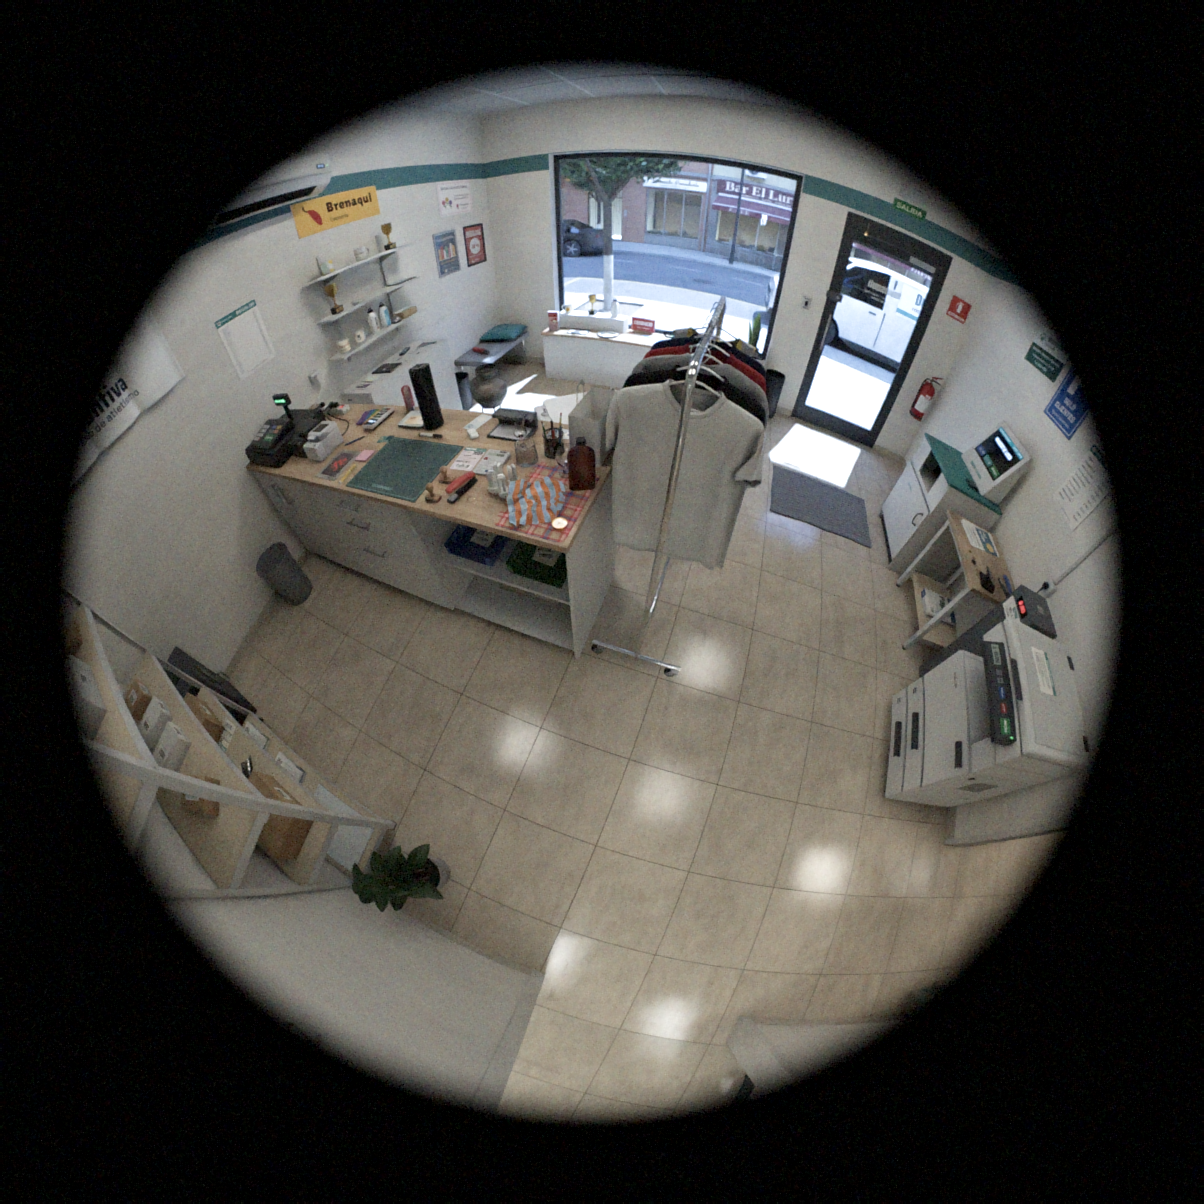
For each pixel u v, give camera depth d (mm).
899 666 1959
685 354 1057
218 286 972
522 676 1999
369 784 1638
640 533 1451
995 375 1533
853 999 906
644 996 1086
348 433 1718
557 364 3595
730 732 1819
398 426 1704
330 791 1489
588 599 1846
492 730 1838
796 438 3235
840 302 2270
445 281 2621
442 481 1422
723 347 1182
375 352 2348
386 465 1519
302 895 873
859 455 3175
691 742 1800
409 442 1607
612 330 3272
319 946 651
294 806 893
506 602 2117
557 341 3364
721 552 1400
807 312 2517
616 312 3138
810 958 1104
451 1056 450
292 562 2056
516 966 1150
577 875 1450
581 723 1865
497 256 2971
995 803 1072
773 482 2830
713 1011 1008
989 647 1014
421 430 1663
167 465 1154
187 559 1440
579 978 1150
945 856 1254
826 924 1197
